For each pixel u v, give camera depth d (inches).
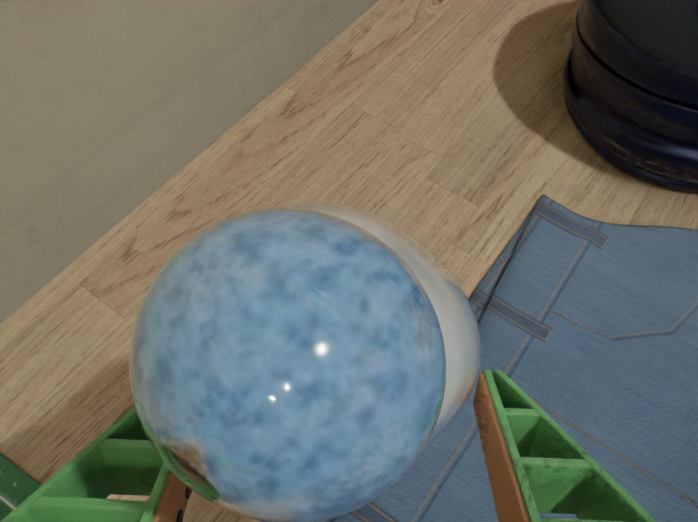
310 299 2.53
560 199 15.88
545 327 13.49
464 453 11.96
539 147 16.93
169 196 16.07
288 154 16.87
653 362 13.06
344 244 2.85
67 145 17.32
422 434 2.87
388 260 2.99
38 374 13.27
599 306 13.81
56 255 19.23
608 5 14.59
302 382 2.41
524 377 12.84
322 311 2.51
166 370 2.54
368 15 20.42
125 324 13.94
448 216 15.60
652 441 12.11
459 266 14.74
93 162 18.49
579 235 14.91
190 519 11.57
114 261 14.92
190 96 20.61
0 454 12.22
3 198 16.44
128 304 14.23
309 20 24.16
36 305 14.24
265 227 2.85
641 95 14.31
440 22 20.16
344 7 25.84
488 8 20.57
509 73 18.69
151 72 18.55
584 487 4.84
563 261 14.45
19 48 14.59
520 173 16.39
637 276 14.28
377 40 19.66
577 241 14.79
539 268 14.36
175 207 15.85
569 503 4.95
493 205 15.79
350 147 17.00
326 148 16.99
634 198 15.87
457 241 15.15
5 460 12.15
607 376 12.89
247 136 17.28
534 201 15.85
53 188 17.71
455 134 17.24
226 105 22.53
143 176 20.73
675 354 13.16
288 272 2.59
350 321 2.55
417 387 2.74
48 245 18.72
